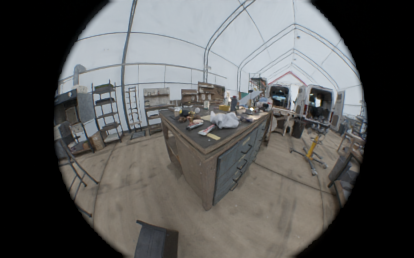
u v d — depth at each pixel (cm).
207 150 25.1
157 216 40.6
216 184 41.3
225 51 402.1
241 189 80.4
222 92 459.5
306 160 94.2
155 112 286.5
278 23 163.7
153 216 39.0
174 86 312.8
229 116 44.2
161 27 153.0
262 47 391.9
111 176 57.9
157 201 57.3
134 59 165.2
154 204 52.5
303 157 105.4
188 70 331.7
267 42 338.7
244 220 42.5
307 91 240.0
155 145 168.5
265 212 44.4
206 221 45.2
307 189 43.5
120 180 61.2
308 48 194.3
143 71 207.1
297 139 184.2
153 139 194.0
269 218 36.3
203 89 377.0
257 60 547.7
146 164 108.8
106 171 59.5
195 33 240.8
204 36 270.1
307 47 195.6
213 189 43.5
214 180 39.7
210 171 33.7
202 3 104.0
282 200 49.7
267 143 183.5
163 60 242.2
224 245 20.9
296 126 190.3
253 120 52.4
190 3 95.5
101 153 87.2
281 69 767.5
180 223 40.1
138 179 76.7
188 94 321.7
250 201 62.4
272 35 269.0
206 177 33.0
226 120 46.2
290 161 108.0
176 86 318.9
